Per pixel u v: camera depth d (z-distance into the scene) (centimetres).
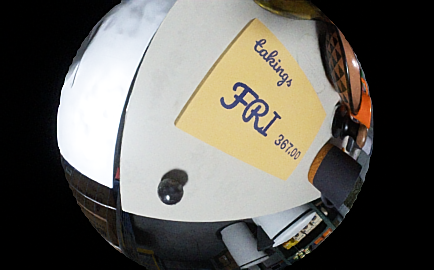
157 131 11.6
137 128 10.9
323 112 16.5
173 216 15.5
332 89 17.5
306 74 14.5
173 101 11.2
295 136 15.6
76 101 14.7
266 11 10.4
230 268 161.6
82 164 18.2
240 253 106.0
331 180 16.3
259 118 13.0
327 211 95.0
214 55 10.9
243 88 11.5
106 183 21.4
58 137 12.5
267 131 13.8
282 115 13.8
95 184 61.1
